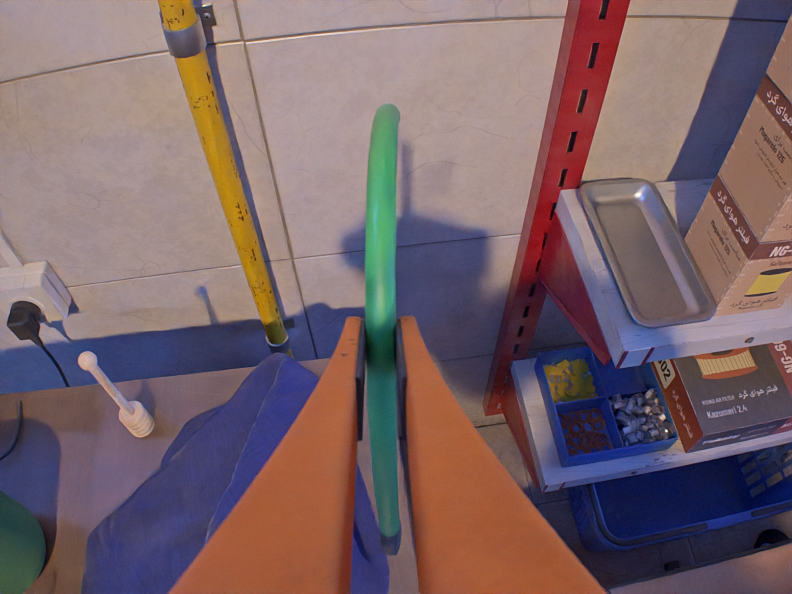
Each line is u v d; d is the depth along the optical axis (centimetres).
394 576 39.9
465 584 6.2
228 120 54.8
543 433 88.1
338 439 9.3
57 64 46.8
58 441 45.4
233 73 50.8
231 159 54.3
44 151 53.8
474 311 87.0
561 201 64.9
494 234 73.6
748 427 81.0
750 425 80.5
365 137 58.9
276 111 54.9
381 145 15.6
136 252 67.4
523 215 71.5
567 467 85.1
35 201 58.6
